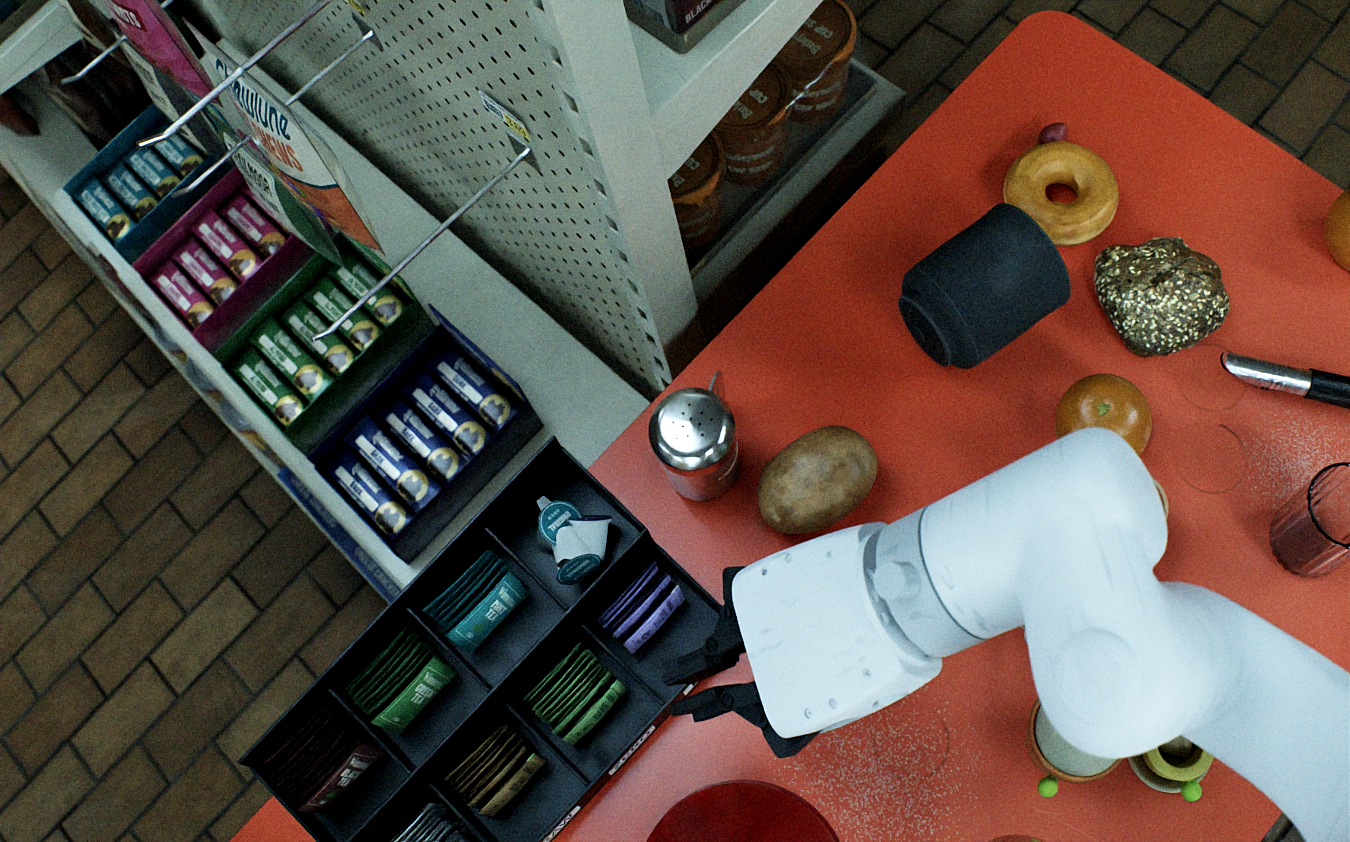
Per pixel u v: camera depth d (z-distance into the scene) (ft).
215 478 6.780
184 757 6.193
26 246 7.689
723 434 2.961
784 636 2.129
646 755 3.015
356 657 2.882
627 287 3.326
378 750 2.890
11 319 7.482
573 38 2.288
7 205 7.862
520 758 2.941
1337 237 3.058
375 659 2.841
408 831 2.897
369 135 4.726
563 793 3.000
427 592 2.953
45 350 7.337
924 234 3.424
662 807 2.961
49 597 6.681
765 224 3.784
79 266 7.538
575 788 3.000
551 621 2.995
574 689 2.951
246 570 6.534
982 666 2.957
